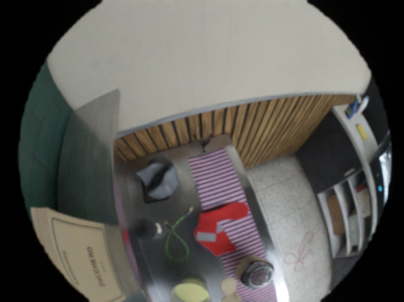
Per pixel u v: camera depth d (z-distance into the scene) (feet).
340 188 3.677
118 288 0.486
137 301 0.481
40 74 0.417
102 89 1.270
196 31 1.080
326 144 3.757
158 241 1.966
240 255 1.851
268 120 2.922
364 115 3.240
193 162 2.530
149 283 1.494
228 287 1.594
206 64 1.475
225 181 2.375
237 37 1.221
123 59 1.092
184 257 1.861
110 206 0.759
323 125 3.682
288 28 1.100
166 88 1.613
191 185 2.361
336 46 1.212
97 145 0.951
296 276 3.530
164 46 1.139
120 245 0.657
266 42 1.311
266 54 1.480
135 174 2.449
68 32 0.378
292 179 5.350
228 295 1.479
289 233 4.428
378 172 1.700
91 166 0.876
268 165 5.646
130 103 1.606
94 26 0.599
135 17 0.745
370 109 2.717
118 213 0.754
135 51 1.073
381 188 1.464
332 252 3.559
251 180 5.405
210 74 1.616
